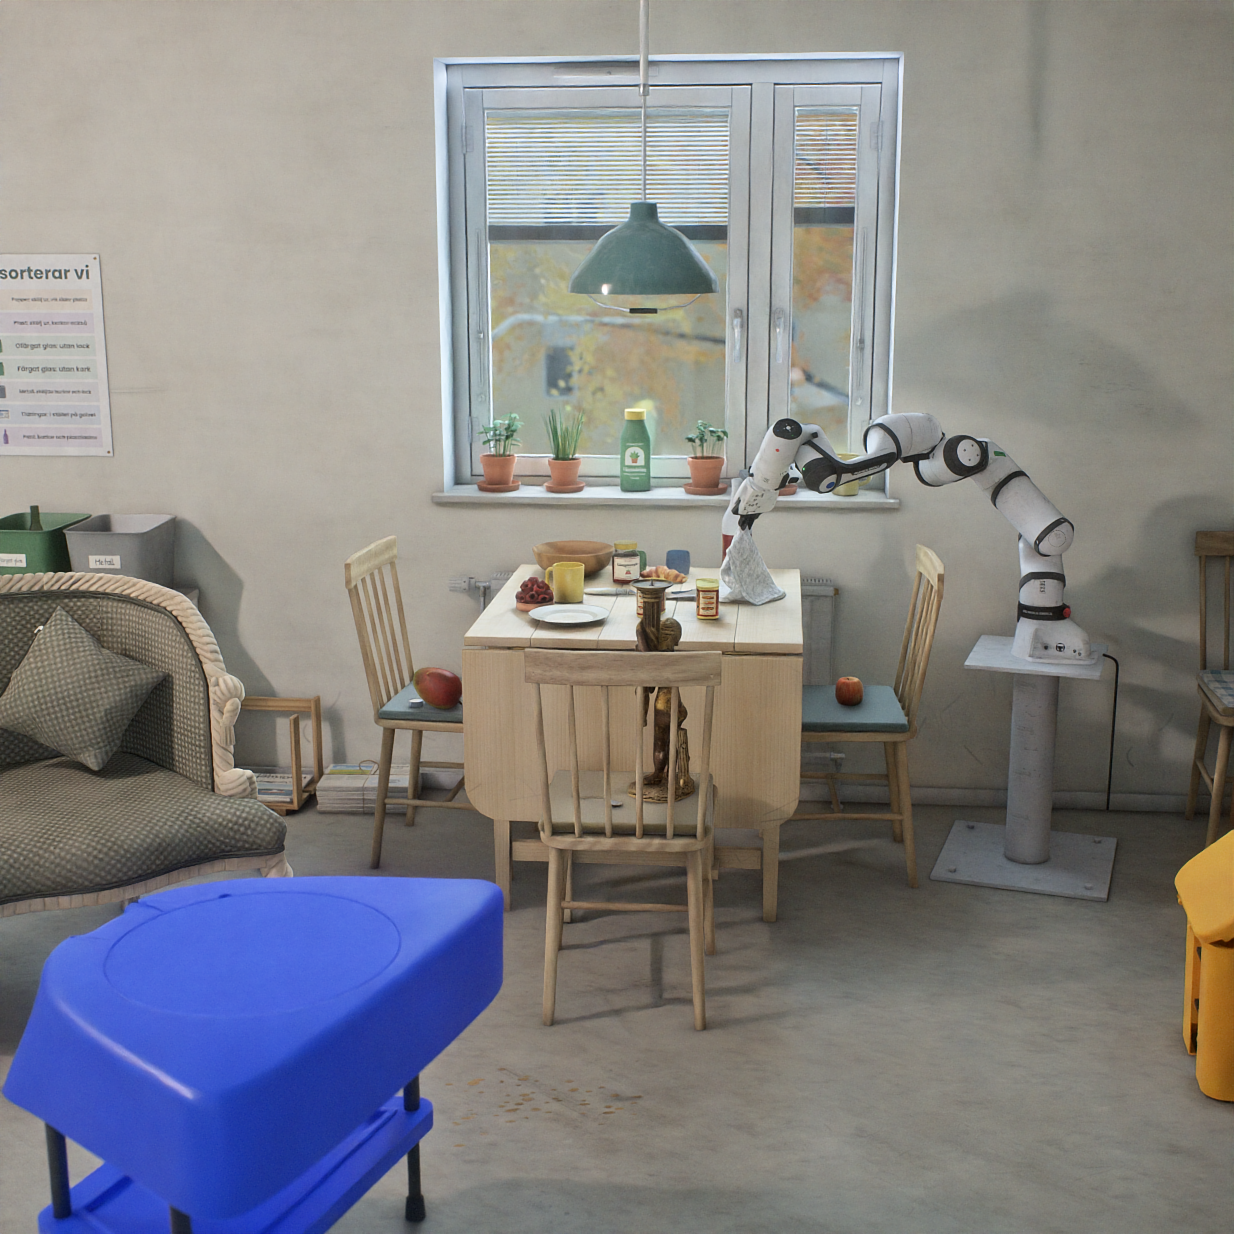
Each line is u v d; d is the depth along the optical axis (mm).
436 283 4714
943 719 4847
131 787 3714
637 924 4052
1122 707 4785
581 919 4082
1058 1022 3543
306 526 4915
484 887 2701
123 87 4681
